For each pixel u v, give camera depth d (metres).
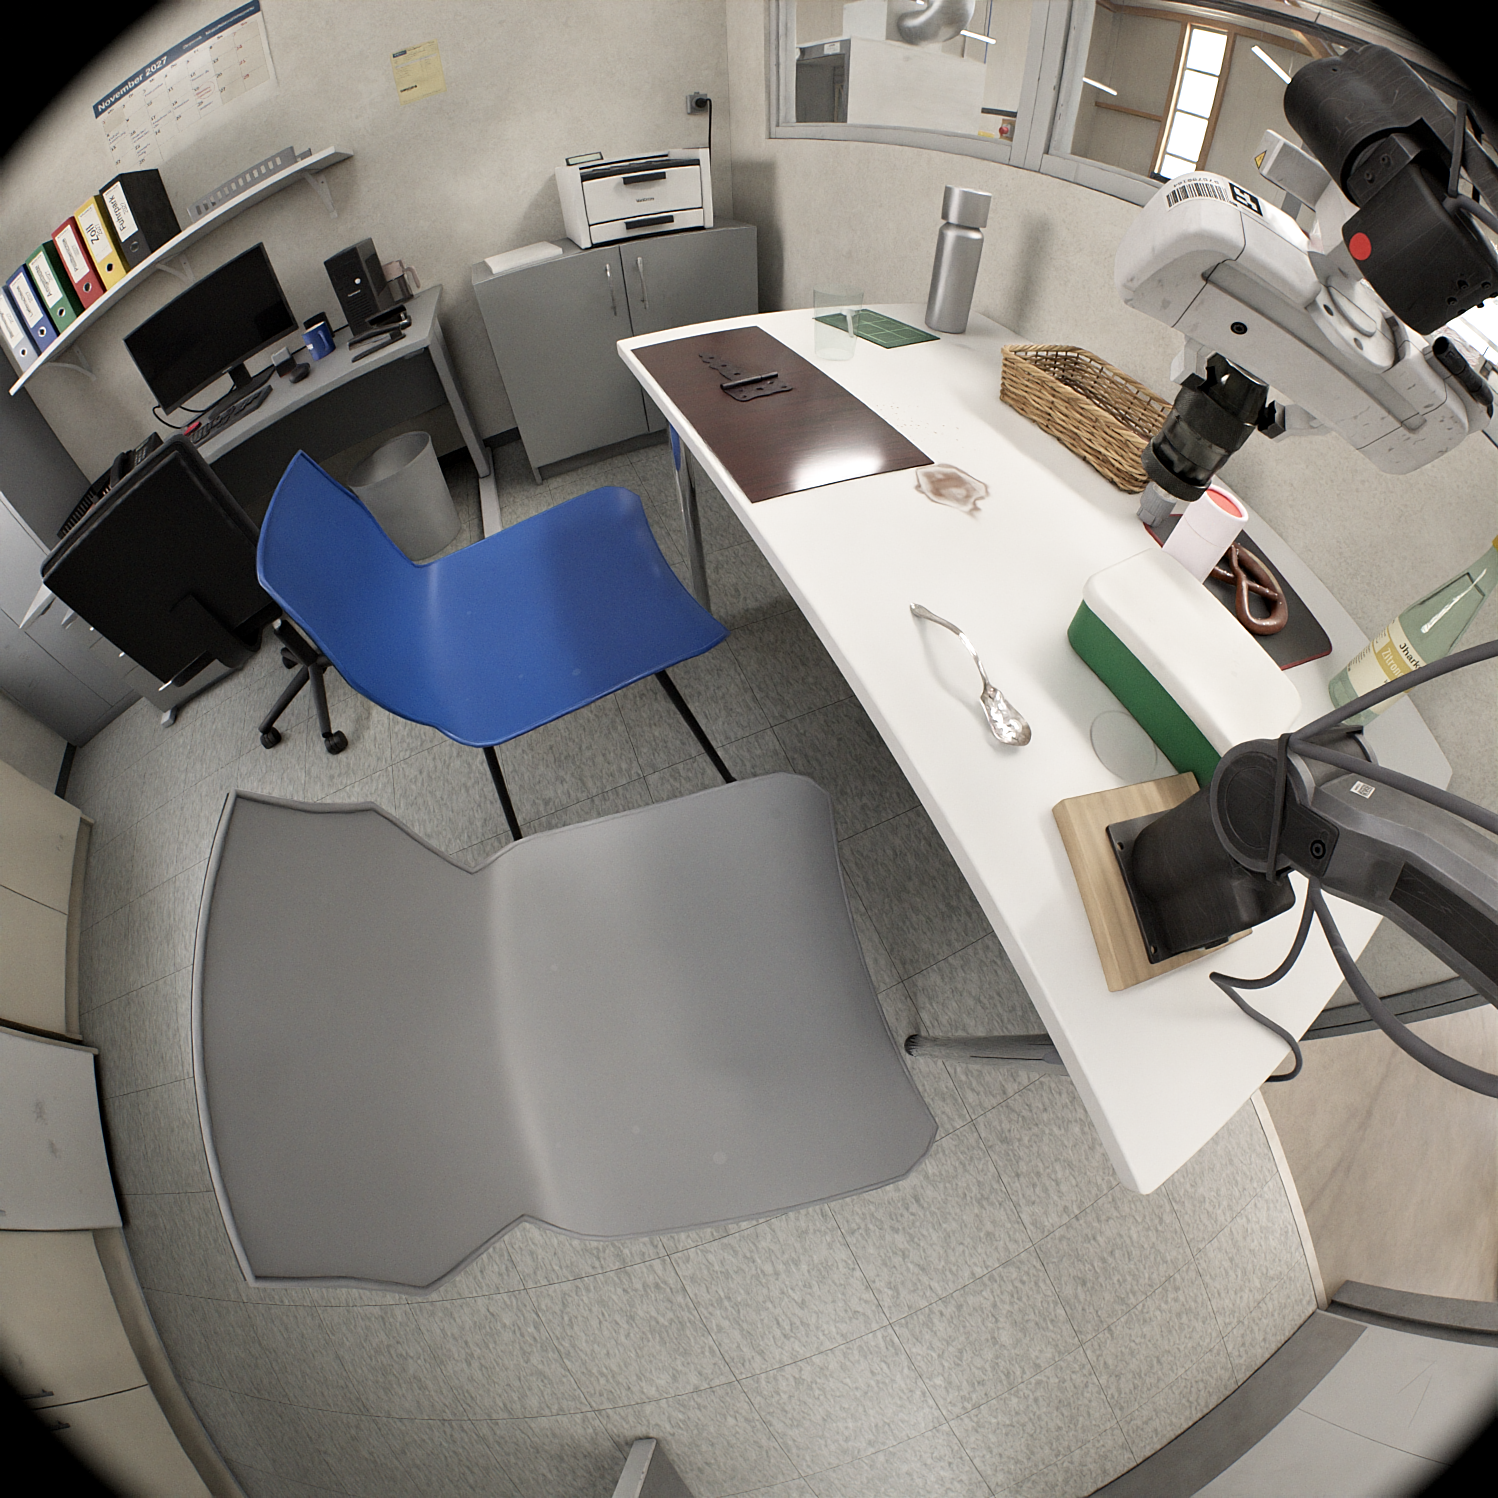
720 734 1.217
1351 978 0.107
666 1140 0.475
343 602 0.569
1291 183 0.078
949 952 0.993
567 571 0.842
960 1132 0.834
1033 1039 0.453
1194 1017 0.273
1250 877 0.214
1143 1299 0.617
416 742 1.220
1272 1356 0.435
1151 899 0.288
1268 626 0.407
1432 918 0.105
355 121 0.571
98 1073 0.708
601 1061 0.519
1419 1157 0.580
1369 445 0.143
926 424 0.570
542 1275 0.700
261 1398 0.370
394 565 0.737
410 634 0.724
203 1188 0.649
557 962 0.564
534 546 0.863
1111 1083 0.260
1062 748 0.365
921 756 0.363
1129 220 0.447
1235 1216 0.668
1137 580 0.360
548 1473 0.451
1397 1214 0.520
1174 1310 0.587
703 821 0.620
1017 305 0.739
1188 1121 0.242
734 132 1.073
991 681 0.391
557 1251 0.727
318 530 0.548
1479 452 0.194
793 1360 0.631
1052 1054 0.401
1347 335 0.096
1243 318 0.132
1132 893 0.293
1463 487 0.235
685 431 0.563
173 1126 0.707
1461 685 0.319
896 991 0.962
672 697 0.864
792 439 0.541
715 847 0.611
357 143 0.642
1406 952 0.446
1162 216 0.113
